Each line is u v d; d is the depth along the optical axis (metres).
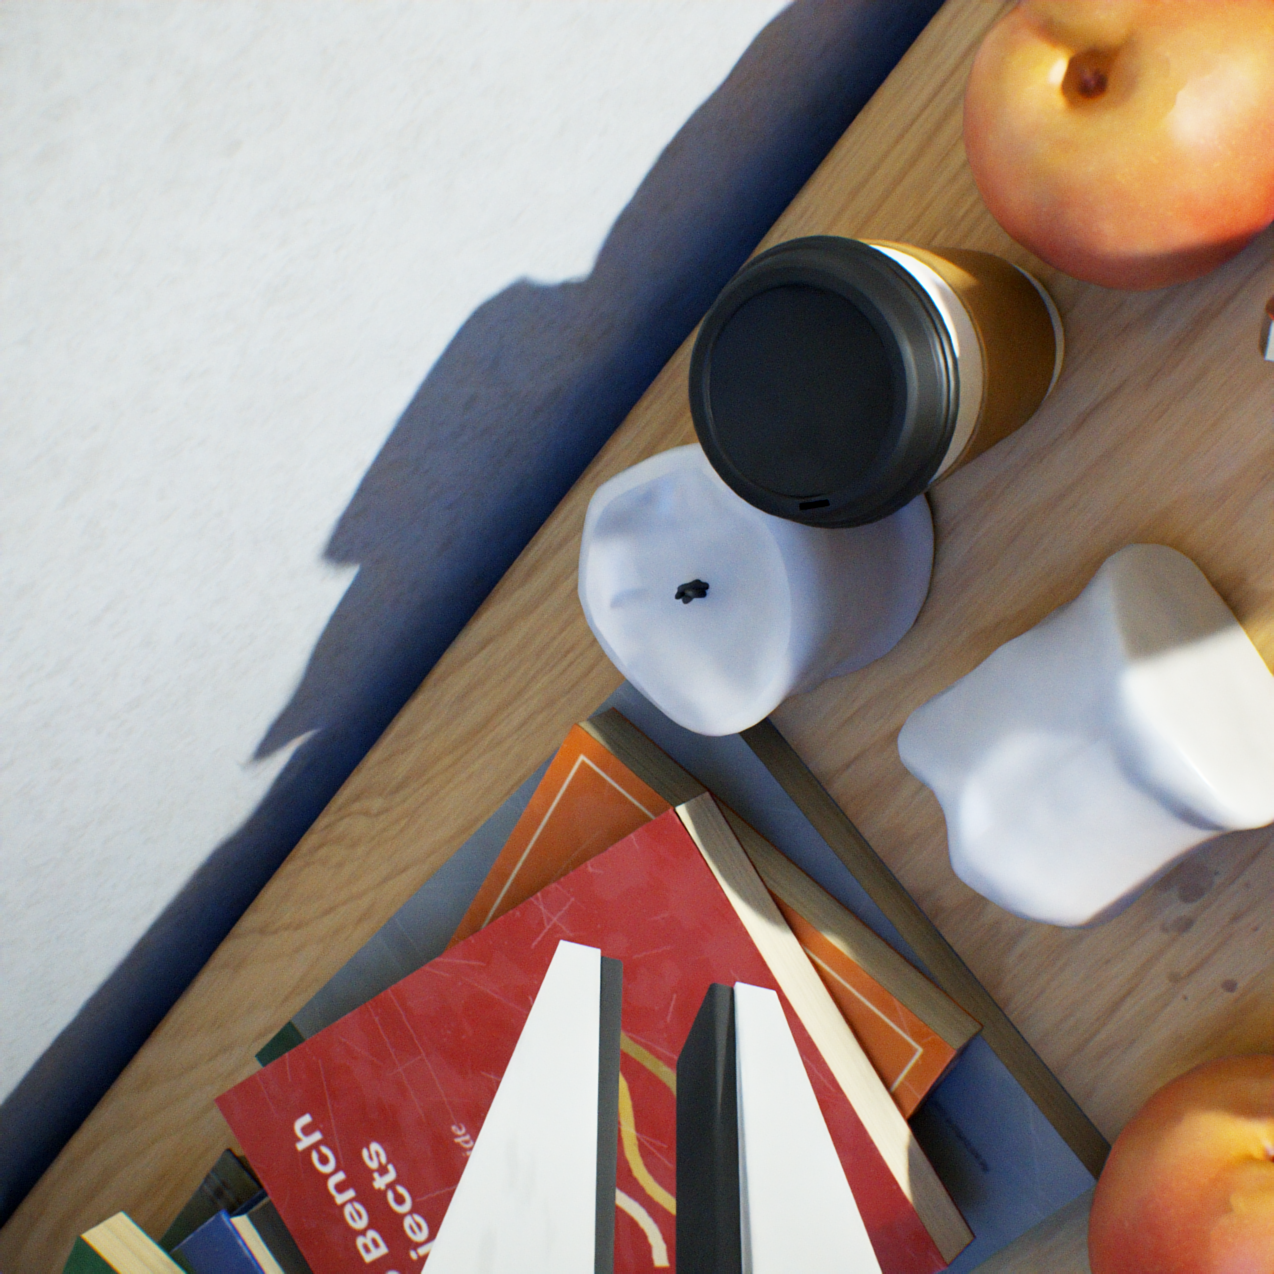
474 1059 0.670
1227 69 0.488
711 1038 0.172
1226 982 0.602
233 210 0.456
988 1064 0.625
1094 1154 0.623
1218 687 0.543
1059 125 0.497
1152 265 0.510
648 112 0.555
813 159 0.656
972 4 0.582
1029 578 0.607
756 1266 0.152
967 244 0.597
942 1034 0.611
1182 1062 0.613
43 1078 0.837
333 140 0.462
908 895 0.647
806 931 0.624
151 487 0.525
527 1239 0.148
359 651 0.714
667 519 0.583
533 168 0.535
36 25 0.369
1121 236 0.502
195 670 0.631
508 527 0.721
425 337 0.566
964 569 0.617
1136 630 0.533
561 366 0.645
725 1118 0.165
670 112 0.564
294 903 0.775
